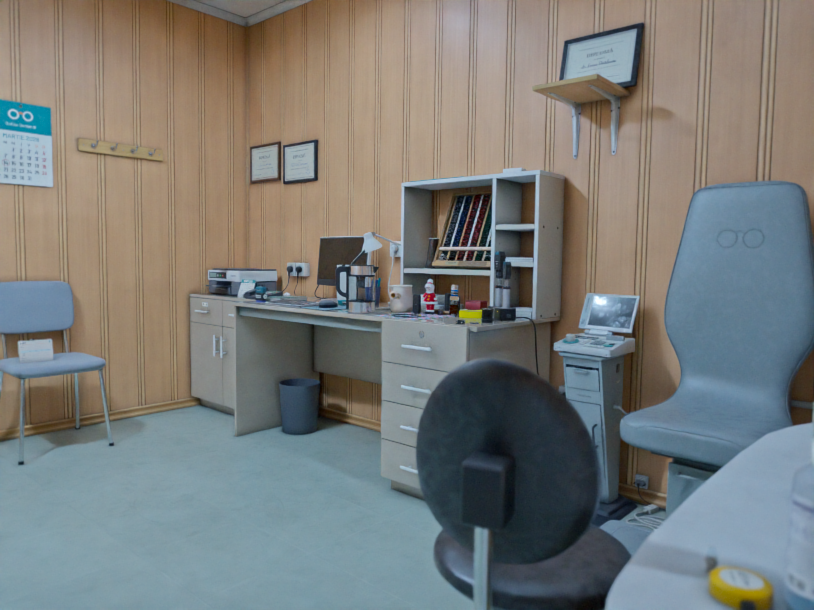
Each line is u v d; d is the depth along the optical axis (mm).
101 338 3653
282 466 2955
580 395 2439
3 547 2089
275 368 3602
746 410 2012
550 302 2699
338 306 3124
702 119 2352
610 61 2539
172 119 3897
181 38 3908
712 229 2151
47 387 3444
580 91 2478
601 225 2639
